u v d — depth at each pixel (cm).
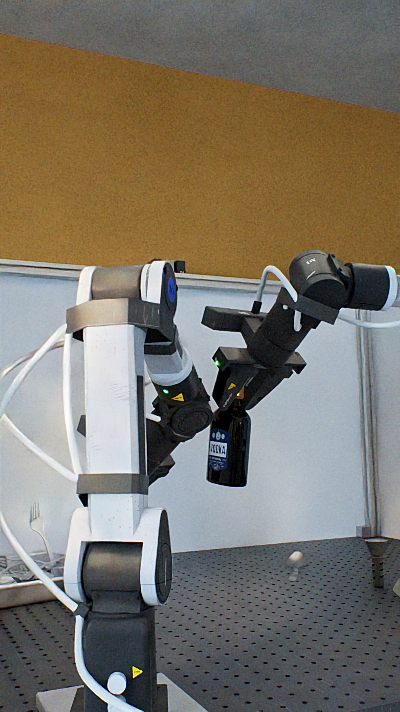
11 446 153.5
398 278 89.6
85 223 222.2
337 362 189.7
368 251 264.7
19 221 214.1
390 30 220.9
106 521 68.2
